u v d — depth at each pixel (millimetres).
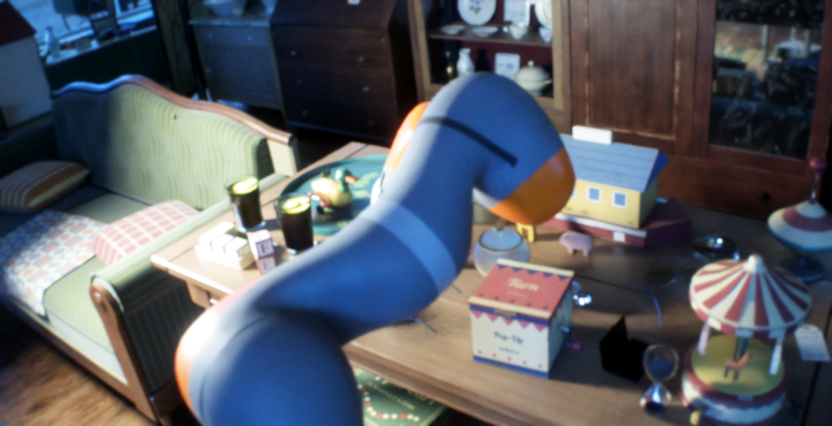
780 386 952
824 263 1297
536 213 866
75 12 7693
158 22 4530
